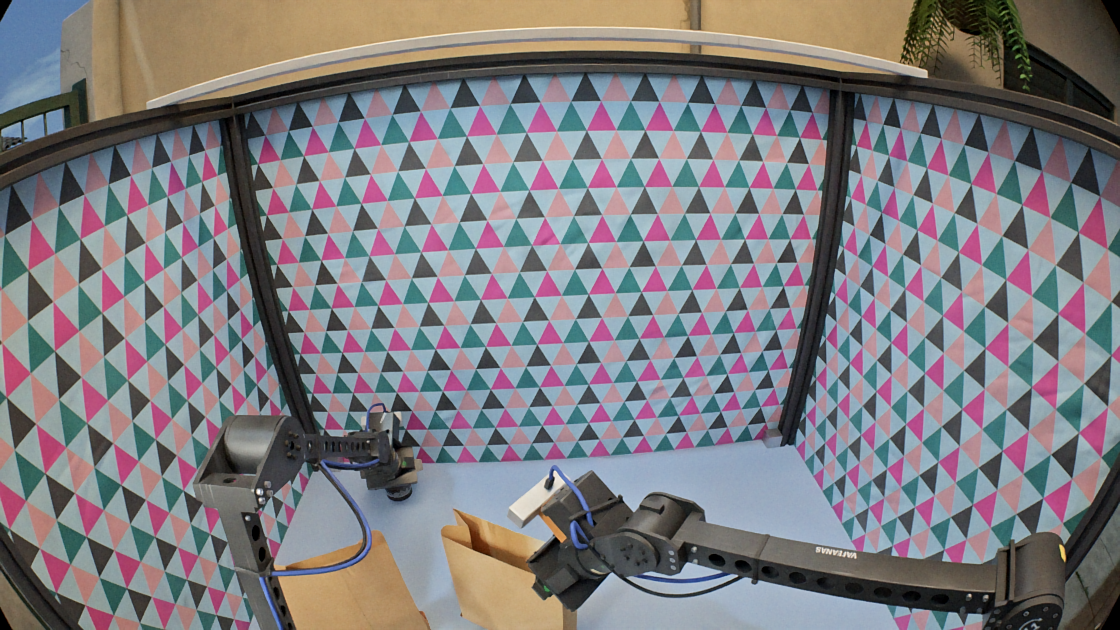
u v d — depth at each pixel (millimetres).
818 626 709
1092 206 315
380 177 878
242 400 853
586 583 576
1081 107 1061
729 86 833
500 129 855
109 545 425
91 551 385
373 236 928
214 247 778
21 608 405
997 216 495
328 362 1045
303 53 1014
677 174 906
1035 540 242
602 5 1005
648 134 871
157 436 584
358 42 1015
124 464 497
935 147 607
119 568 430
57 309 394
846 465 922
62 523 345
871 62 581
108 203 489
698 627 753
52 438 363
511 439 1159
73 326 424
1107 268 300
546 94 831
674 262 985
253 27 966
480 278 979
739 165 901
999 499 479
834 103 832
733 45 578
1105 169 279
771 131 872
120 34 898
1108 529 1197
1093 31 817
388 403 1099
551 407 1123
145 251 581
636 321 1038
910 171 682
